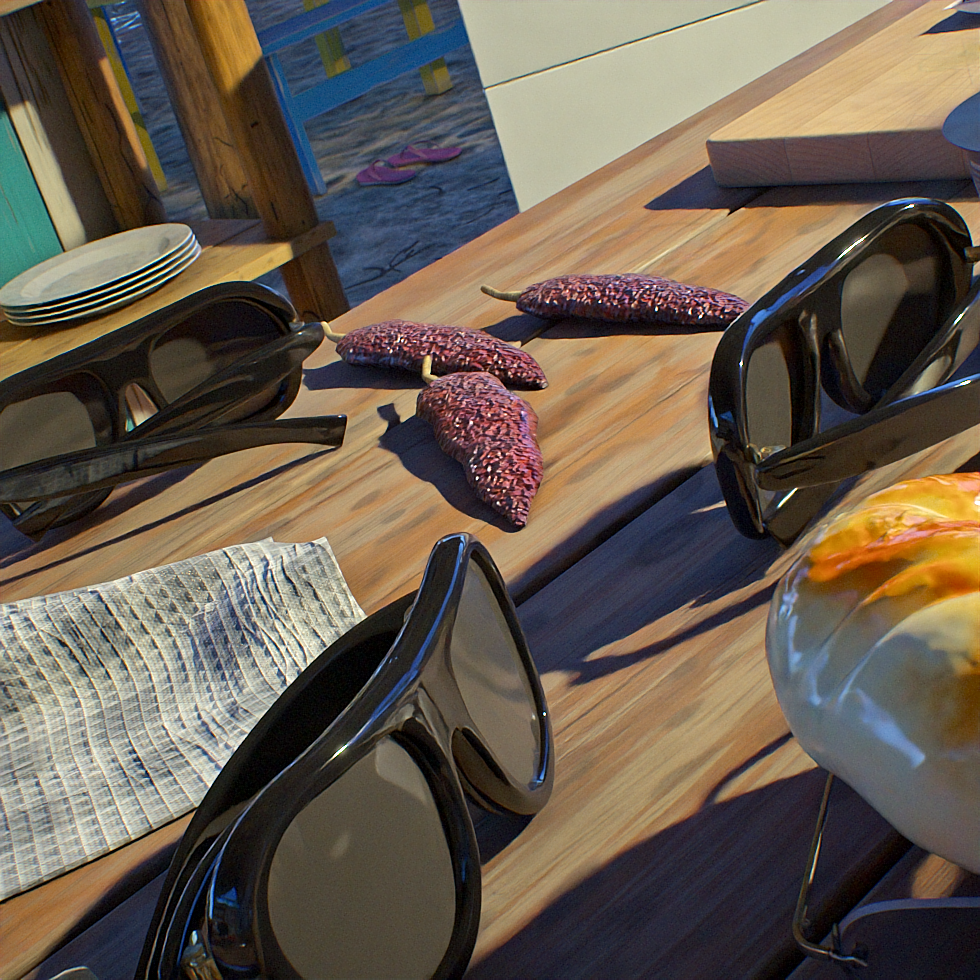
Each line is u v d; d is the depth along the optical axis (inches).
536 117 71.29
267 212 84.38
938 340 18.41
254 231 87.95
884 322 20.18
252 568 20.28
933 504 12.65
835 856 13.64
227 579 20.29
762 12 70.03
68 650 20.12
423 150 198.51
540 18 69.74
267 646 19.32
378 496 22.85
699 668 16.72
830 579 12.01
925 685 10.72
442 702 13.77
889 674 10.97
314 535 22.34
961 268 20.34
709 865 14.01
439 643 13.98
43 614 20.49
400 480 23.11
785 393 18.90
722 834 14.32
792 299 18.36
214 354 25.89
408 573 20.50
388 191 188.36
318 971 12.51
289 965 12.19
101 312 81.70
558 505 20.93
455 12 287.72
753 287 25.67
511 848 15.03
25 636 20.27
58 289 84.18
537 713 16.06
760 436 18.40
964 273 20.37
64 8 90.41
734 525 18.05
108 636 20.18
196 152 173.27
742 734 15.52
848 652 11.56
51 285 85.42
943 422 17.39
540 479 21.49
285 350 25.06
